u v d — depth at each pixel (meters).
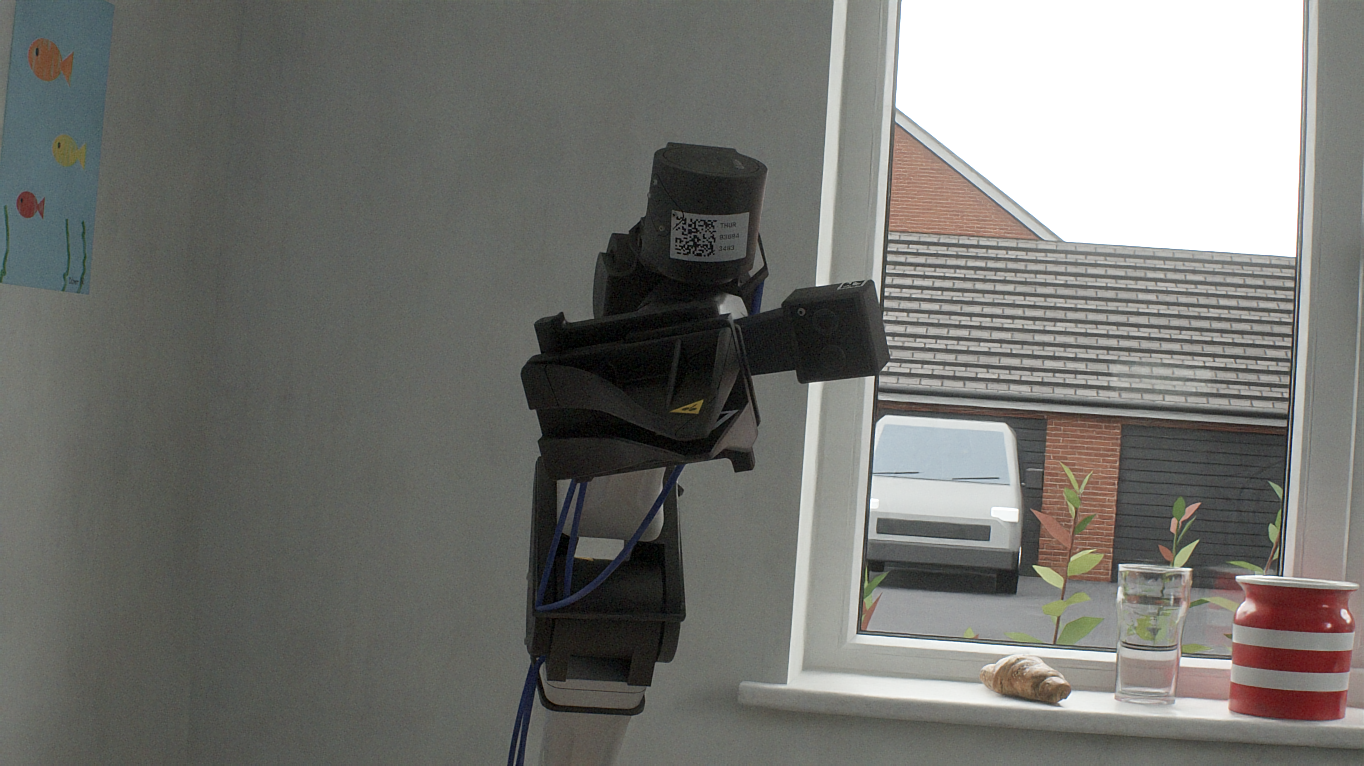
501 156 2.246
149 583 2.147
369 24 2.279
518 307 2.234
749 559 2.178
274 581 2.263
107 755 2.052
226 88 2.272
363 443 2.254
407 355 2.251
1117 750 2.104
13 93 1.762
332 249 2.272
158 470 2.156
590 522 1.221
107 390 2.014
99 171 1.959
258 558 2.268
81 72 1.897
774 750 2.163
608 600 1.214
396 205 2.263
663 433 0.848
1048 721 2.084
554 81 2.241
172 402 2.184
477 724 2.217
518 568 2.218
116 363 2.032
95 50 1.923
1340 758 2.064
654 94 2.221
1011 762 2.122
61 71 1.854
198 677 2.273
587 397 0.900
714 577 2.183
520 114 2.245
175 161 2.145
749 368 0.922
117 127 1.992
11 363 1.801
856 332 0.942
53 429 1.896
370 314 2.261
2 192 1.758
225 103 2.273
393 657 2.236
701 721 2.177
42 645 1.893
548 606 1.167
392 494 2.246
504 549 2.222
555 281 2.228
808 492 2.252
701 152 0.998
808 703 2.125
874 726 2.147
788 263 2.188
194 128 2.189
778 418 2.181
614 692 1.243
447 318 2.246
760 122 2.201
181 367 2.203
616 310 1.044
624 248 1.058
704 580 2.185
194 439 2.253
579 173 2.230
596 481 1.188
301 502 2.263
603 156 2.227
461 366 2.241
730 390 0.882
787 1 2.203
